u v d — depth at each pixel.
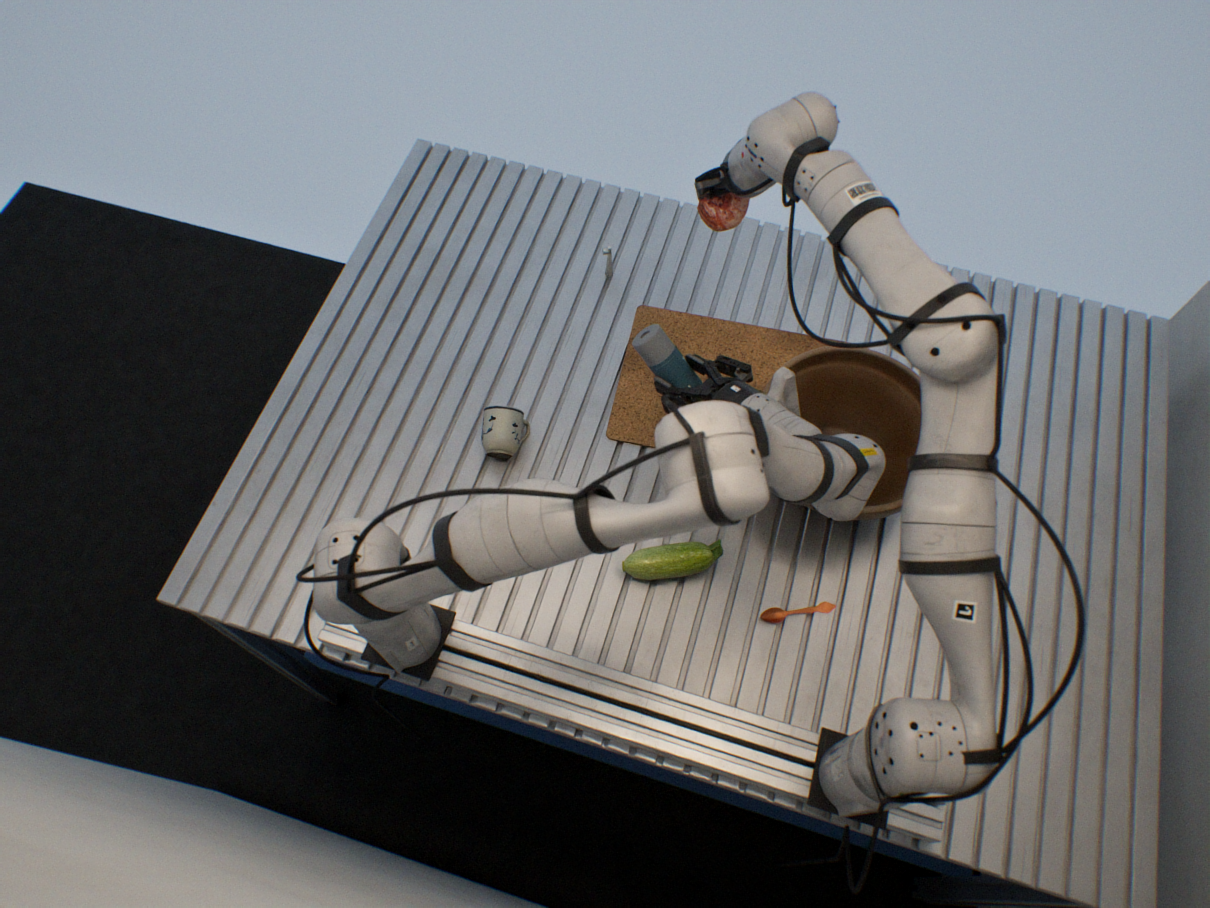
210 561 1.297
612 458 1.383
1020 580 1.290
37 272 2.596
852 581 1.288
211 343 2.484
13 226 2.677
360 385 1.437
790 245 1.012
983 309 0.824
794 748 1.141
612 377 1.447
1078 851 1.123
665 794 1.944
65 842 0.515
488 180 1.643
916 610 1.269
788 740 1.153
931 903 1.801
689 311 1.523
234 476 1.360
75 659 2.073
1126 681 1.223
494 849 1.891
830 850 1.894
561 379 1.444
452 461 1.374
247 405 2.392
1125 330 1.507
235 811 1.420
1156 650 1.243
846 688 1.217
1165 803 1.295
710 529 1.324
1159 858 1.272
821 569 1.306
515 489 0.774
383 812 1.924
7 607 2.129
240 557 1.300
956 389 0.896
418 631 1.089
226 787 1.945
